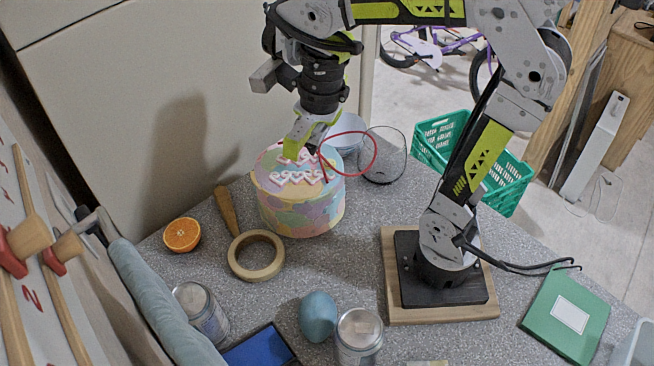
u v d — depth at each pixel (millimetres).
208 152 752
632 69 1613
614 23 1643
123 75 531
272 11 424
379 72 2761
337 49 425
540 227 1762
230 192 757
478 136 368
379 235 678
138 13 491
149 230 744
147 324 586
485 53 2190
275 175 636
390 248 637
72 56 452
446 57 2933
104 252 648
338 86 490
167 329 265
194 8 554
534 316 541
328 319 522
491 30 288
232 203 718
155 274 355
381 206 723
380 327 442
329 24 394
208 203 738
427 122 1860
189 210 727
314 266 638
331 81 477
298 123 502
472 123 445
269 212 654
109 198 631
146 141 630
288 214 632
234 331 559
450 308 557
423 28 2455
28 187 253
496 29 285
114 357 273
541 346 515
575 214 1799
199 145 725
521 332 536
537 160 1869
